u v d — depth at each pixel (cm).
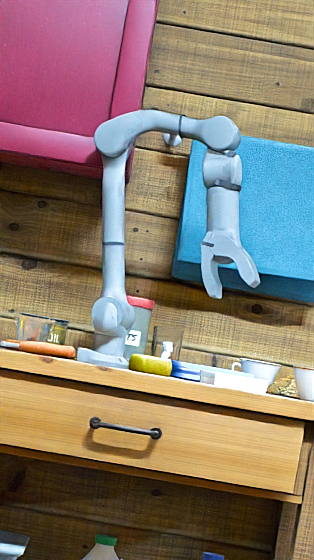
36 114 334.1
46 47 333.1
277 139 355.2
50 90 333.7
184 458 315.3
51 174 356.8
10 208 357.7
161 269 357.9
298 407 312.5
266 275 352.1
